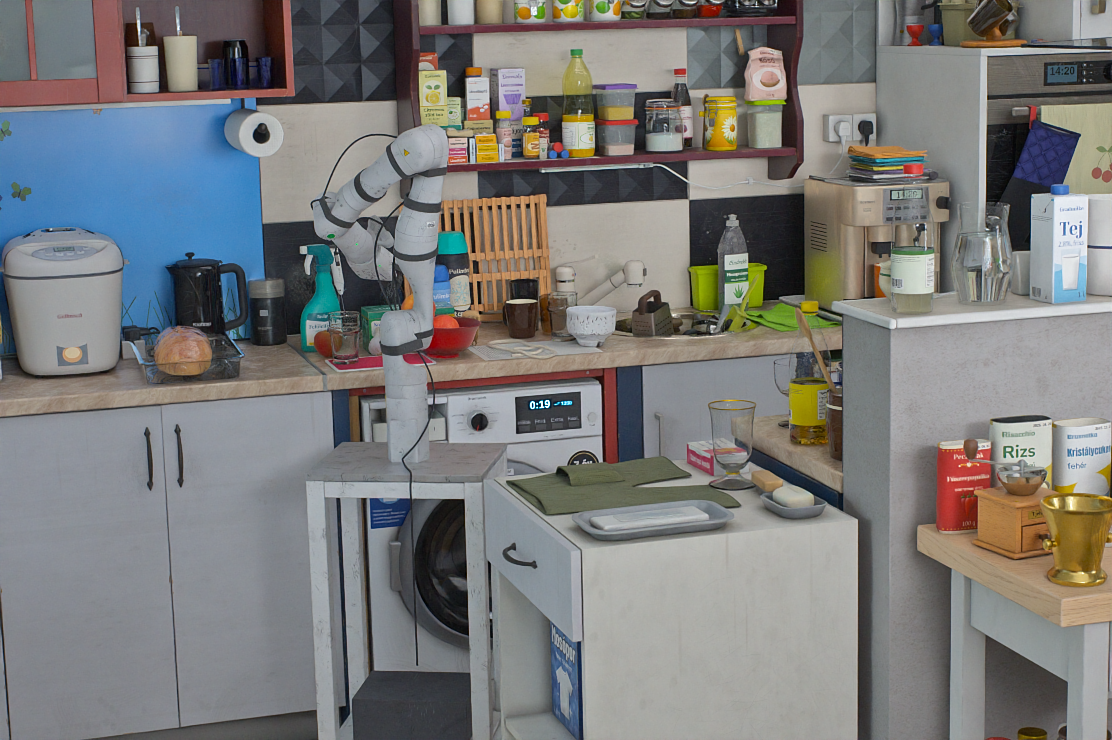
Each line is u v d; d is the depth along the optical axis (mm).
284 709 4798
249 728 4852
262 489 4694
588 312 5036
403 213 4269
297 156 5174
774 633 3449
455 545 5306
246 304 5086
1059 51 5114
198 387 4591
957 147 5202
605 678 3367
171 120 5062
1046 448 3329
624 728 3392
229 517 4682
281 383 4648
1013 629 3225
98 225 5050
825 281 5332
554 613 3431
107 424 4562
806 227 5423
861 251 5216
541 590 3498
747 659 3441
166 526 4640
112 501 4594
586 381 4920
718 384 5000
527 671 3902
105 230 5058
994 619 3282
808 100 5575
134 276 5098
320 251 4970
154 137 5057
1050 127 5071
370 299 5293
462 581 5076
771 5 5457
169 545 4651
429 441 4815
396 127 5239
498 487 3762
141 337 5009
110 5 4655
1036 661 3162
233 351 5033
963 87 5147
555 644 3865
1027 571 3091
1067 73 5134
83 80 4664
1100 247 3501
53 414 4522
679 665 3404
